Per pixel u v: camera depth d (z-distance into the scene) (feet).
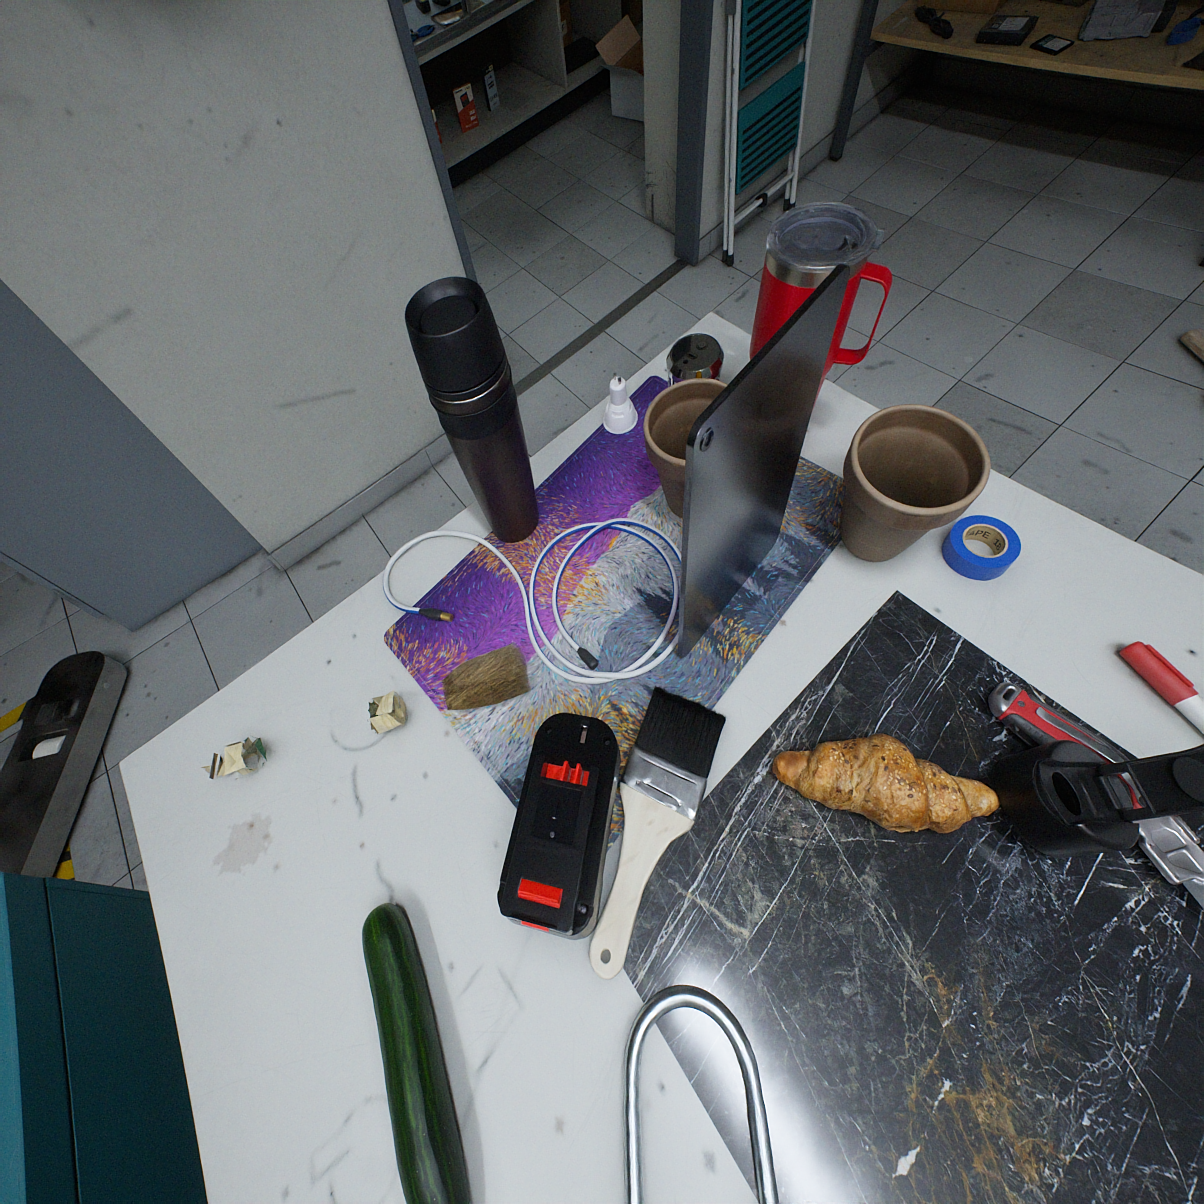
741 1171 1.164
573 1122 1.232
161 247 3.959
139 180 3.748
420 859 1.539
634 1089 1.211
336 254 4.602
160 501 5.136
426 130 4.549
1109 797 1.277
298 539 5.685
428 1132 1.162
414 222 4.853
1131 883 1.317
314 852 1.593
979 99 8.086
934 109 8.176
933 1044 1.219
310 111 4.080
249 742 1.699
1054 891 1.322
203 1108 1.352
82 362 4.345
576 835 1.277
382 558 5.693
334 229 4.508
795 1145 1.171
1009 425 5.375
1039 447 5.213
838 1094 1.198
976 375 5.737
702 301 7.028
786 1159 1.164
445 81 9.864
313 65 3.979
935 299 6.366
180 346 4.291
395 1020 1.258
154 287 4.040
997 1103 1.171
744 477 1.320
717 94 6.298
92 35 3.383
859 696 1.589
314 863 1.578
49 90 3.388
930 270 6.611
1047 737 1.415
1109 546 1.716
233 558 5.832
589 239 8.085
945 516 1.489
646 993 1.317
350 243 4.626
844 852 1.404
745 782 1.514
